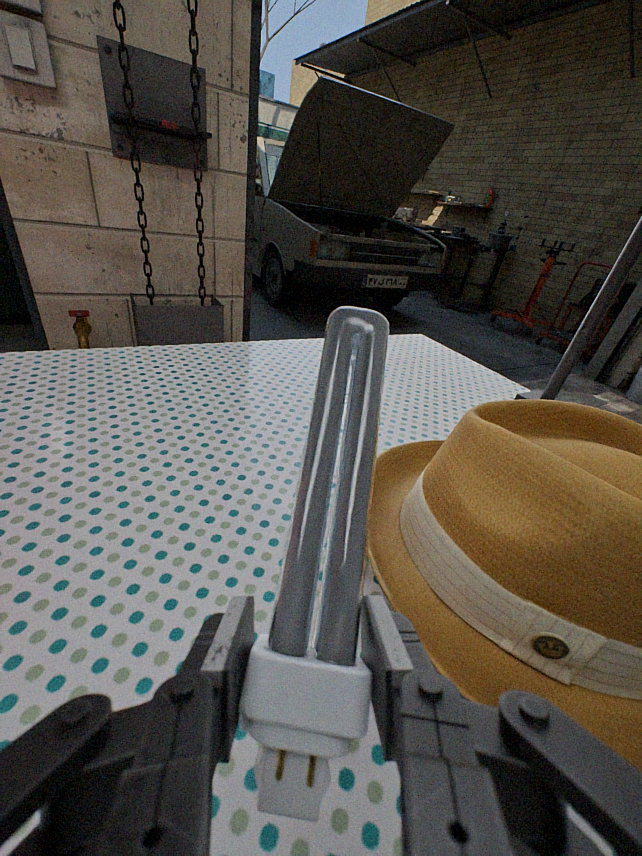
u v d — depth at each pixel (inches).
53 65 24.09
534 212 169.08
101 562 8.83
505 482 8.09
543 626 7.57
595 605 7.08
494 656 8.19
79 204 28.51
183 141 28.83
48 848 2.40
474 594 8.40
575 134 150.43
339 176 129.31
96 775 2.45
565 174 155.82
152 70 26.28
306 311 140.92
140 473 11.61
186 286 35.66
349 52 221.57
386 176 135.22
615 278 16.54
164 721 2.58
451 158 202.07
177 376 17.59
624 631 7.09
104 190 28.77
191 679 2.91
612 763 2.28
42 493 10.37
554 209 161.64
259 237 137.45
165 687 2.90
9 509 9.75
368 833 5.64
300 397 17.56
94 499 10.45
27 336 86.42
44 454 11.72
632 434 9.75
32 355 17.30
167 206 31.36
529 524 7.49
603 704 7.62
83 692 6.63
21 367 16.20
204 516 10.50
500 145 177.66
